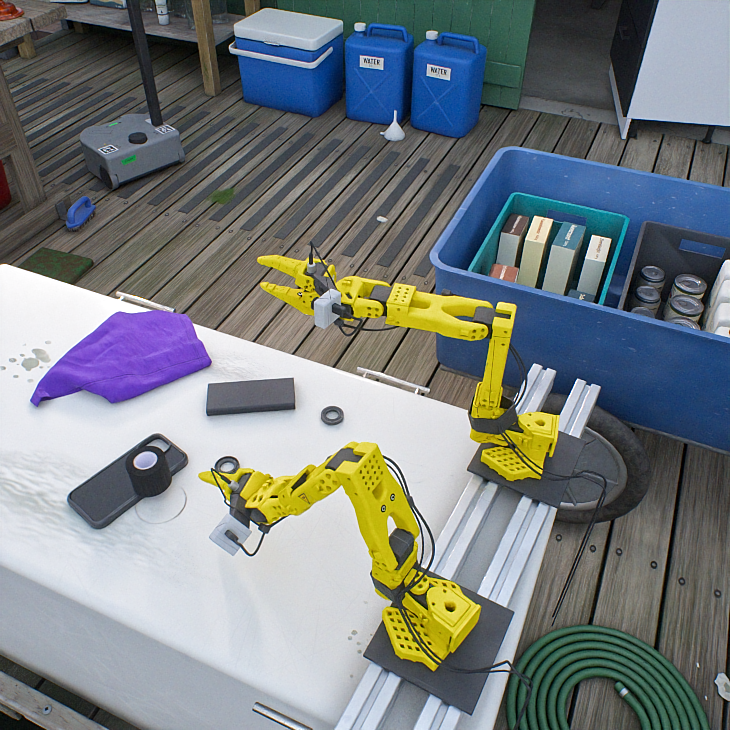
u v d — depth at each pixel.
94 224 2.661
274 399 1.149
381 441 1.106
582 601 1.555
